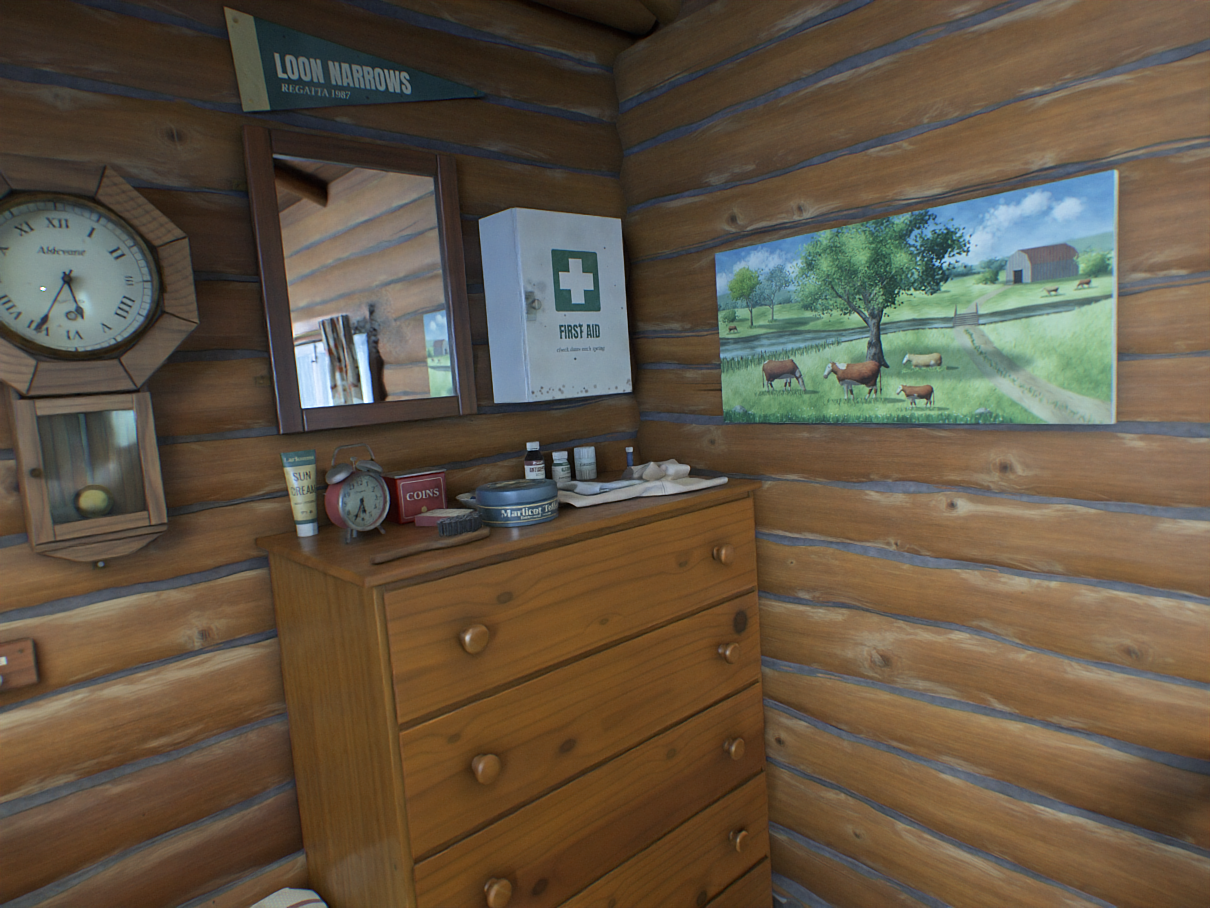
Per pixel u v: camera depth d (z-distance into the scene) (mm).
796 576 1680
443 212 1553
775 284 1597
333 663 1184
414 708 1075
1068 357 1208
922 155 1358
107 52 1184
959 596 1412
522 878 1217
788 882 1820
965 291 1312
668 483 1485
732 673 1561
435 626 1093
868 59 1420
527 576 1199
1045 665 1321
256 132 1306
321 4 1406
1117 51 1132
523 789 1211
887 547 1516
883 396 1450
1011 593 1344
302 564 1231
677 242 1817
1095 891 1309
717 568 1515
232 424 1334
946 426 1399
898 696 1544
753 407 1681
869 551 1549
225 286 1317
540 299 1588
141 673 1260
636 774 1383
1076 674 1284
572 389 1656
